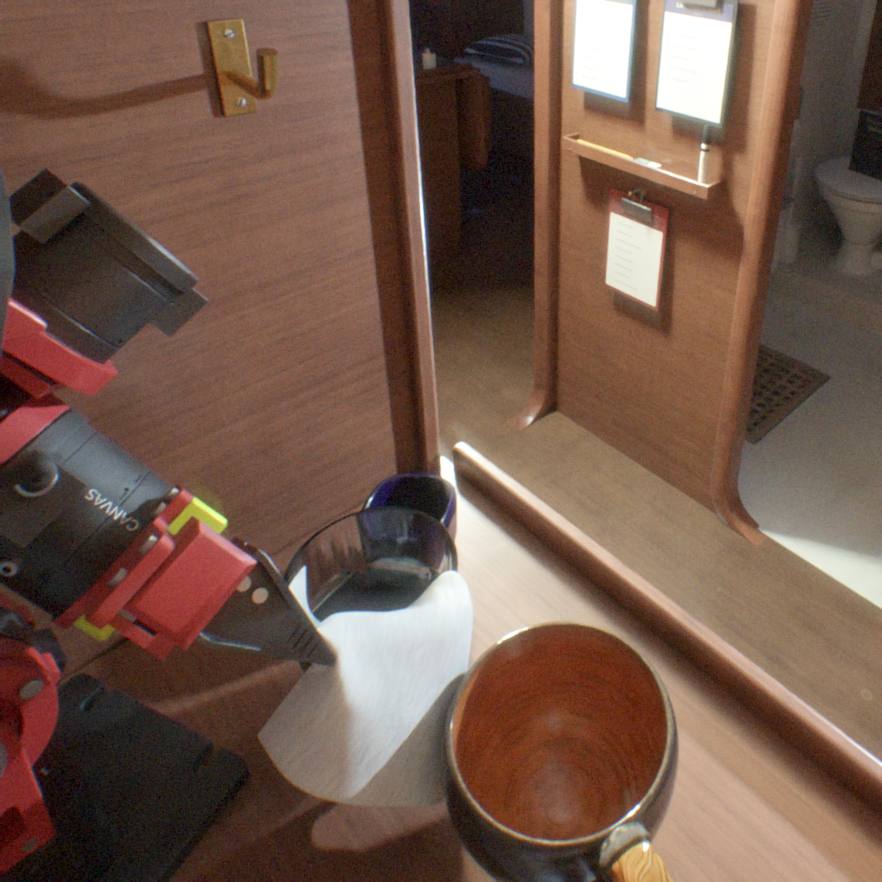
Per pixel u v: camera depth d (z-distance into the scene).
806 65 2.531
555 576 0.517
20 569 0.254
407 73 0.463
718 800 0.396
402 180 0.488
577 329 1.911
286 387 0.488
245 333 0.453
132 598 0.220
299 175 0.445
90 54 0.348
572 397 2.016
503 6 4.100
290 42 0.415
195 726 0.418
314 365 0.498
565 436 1.991
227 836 0.372
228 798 0.382
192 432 0.449
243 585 0.285
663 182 1.496
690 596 1.563
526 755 0.391
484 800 0.365
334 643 0.316
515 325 2.470
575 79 1.609
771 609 1.544
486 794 0.368
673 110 1.457
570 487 1.826
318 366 0.501
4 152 0.336
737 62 1.356
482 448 1.936
